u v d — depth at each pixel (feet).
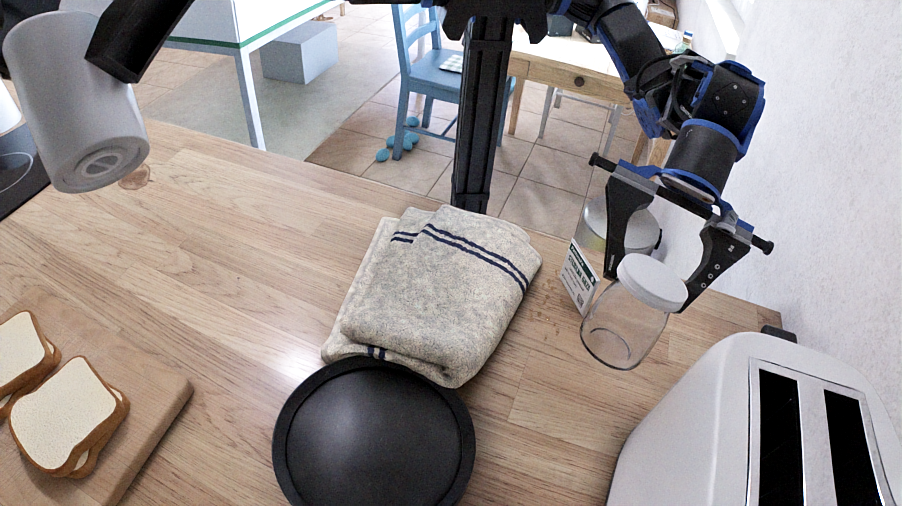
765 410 0.970
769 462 0.862
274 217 2.030
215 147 2.390
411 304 1.626
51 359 1.287
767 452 0.888
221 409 1.383
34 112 0.483
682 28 7.642
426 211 2.077
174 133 2.477
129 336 1.524
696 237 3.650
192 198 2.084
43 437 1.075
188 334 1.565
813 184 1.819
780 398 0.923
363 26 11.793
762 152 2.587
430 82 6.278
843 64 1.684
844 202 1.513
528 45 5.013
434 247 1.834
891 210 1.200
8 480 1.048
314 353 1.569
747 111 1.176
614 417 1.476
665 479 0.894
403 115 6.825
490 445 1.388
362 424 1.352
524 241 1.930
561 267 1.945
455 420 1.392
